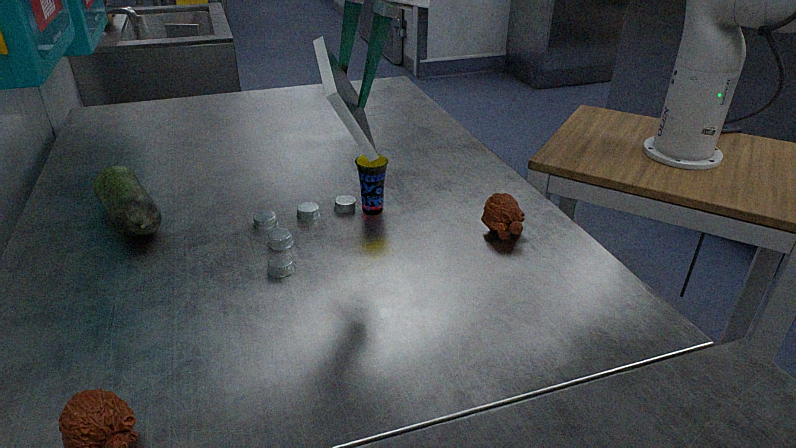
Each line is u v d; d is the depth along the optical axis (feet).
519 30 13.145
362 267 2.070
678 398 1.439
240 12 20.302
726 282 6.730
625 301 1.907
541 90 12.865
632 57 8.435
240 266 2.073
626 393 1.452
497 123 11.110
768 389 1.465
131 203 2.149
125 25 4.942
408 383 1.594
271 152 2.940
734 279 6.782
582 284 1.987
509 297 1.924
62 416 1.327
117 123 3.282
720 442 1.326
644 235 7.617
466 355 1.688
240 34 17.421
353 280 2.003
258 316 1.836
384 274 2.034
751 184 2.837
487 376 1.617
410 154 2.924
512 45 13.557
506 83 13.300
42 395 1.553
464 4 12.983
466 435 1.341
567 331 1.780
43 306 1.876
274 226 2.304
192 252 2.150
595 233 7.656
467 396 1.554
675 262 7.080
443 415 1.499
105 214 2.391
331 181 2.659
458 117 11.384
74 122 3.293
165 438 1.434
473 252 2.156
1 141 2.631
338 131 3.188
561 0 11.726
